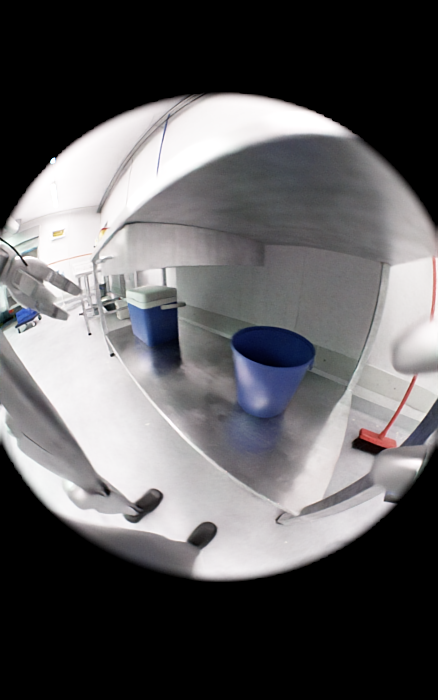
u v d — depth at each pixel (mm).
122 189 1950
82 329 1824
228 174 123
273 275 870
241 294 1066
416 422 355
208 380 736
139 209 209
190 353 945
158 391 654
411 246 117
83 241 3513
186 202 212
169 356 909
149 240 326
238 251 571
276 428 494
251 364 433
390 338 501
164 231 344
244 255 604
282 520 257
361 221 156
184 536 246
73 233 3099
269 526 280
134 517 257
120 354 903
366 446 445
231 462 389
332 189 105
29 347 1245
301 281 771
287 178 114
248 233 500
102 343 1475
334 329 721
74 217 2843
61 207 2123
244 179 133
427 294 280
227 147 75
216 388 689
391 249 202
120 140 863
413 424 373
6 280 75
